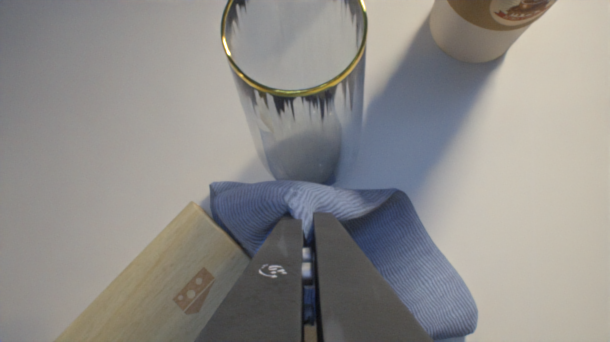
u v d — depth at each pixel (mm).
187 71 306
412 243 268
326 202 164
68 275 279
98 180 292
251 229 172
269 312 84
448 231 273
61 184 293
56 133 301
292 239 128
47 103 306
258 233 174
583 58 294
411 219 269
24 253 284
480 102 290
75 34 317
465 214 275
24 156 299
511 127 286
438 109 291
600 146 280
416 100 293
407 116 291
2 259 284
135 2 320
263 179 287
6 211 291
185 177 290
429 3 308
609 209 271
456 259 269
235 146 292
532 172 279
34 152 299
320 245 123
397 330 77
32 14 323
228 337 76
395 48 302
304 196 160
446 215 276
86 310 254
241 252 256
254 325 79
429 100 293
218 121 297
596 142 281
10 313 276
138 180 291
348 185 283
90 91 307
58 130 301
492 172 280
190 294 252
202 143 294
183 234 259
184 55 309
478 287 265
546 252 268
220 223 278
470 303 251
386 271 262
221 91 302
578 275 264
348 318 81
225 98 300
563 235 269
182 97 302
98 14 320
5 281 281
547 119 286
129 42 313
